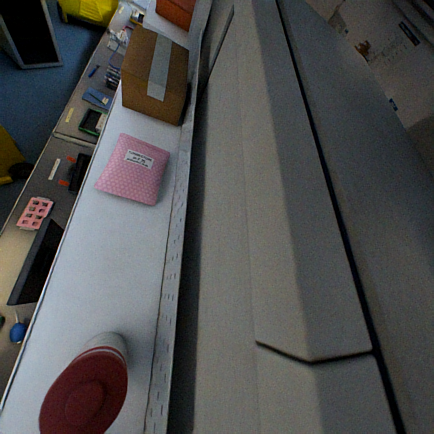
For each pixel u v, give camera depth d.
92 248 0.379
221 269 0.254
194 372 0.275
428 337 0.187
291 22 0.400
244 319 0.186
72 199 1.100
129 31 1.878
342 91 0.382
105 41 1.681
